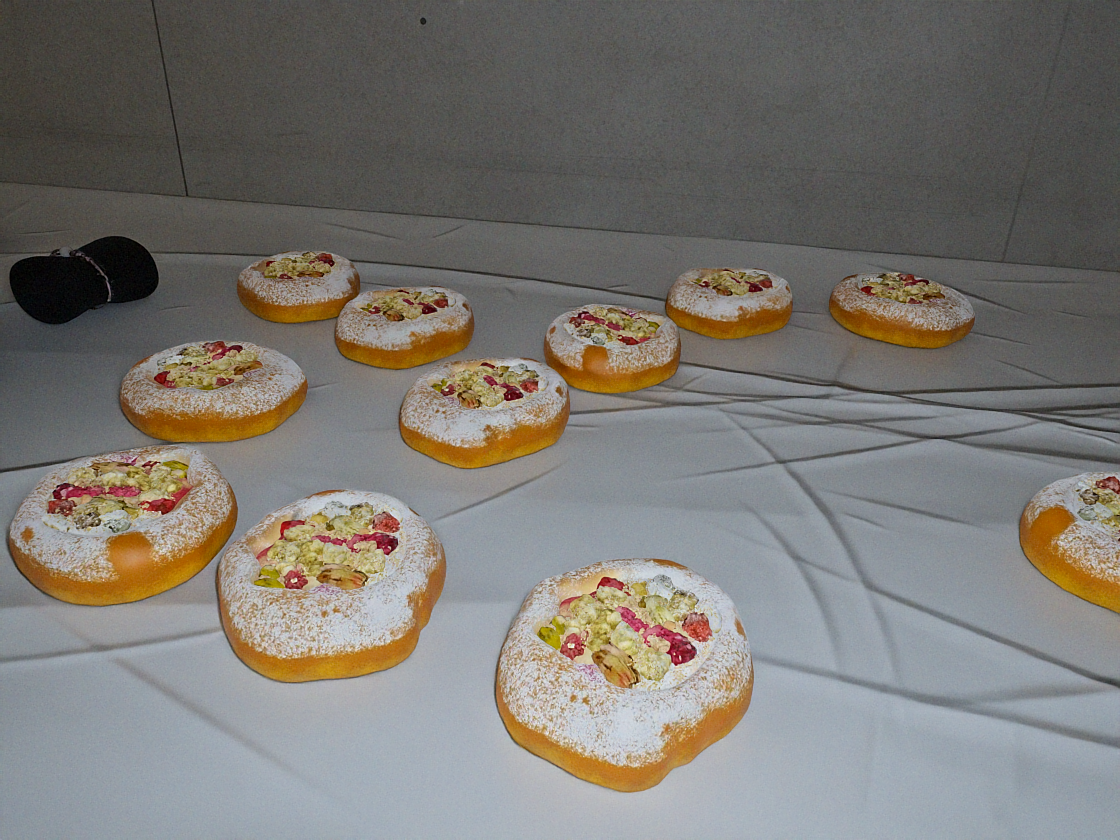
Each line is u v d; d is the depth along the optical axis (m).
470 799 0.312
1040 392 0.623
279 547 0.389
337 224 0.946
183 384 0.538
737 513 0.479
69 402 0.581
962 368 0.660
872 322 0.694
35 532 0.396
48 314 0.680
